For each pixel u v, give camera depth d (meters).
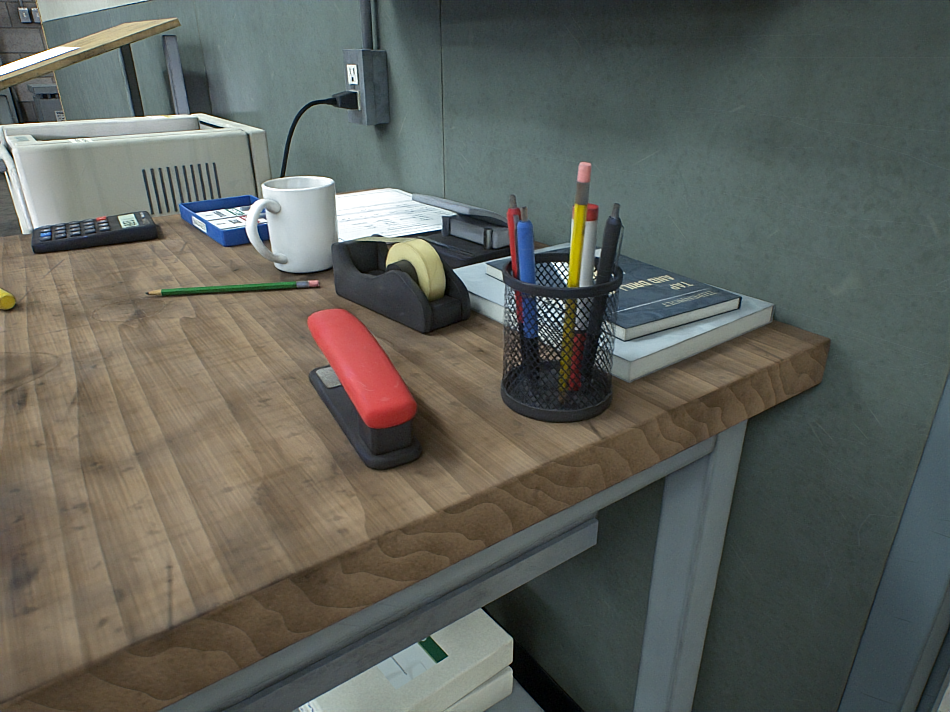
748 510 0.734
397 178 1.172
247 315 0.652
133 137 1.055
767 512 0.714
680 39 0.657
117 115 3.137
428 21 0.983
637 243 0.767
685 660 0.752
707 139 0.660
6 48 5.969
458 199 1.036
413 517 0.374
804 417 0.651
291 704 0.514
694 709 0.889
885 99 0.525
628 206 0.764
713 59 0.634
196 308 0.669
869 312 0.576
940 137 0.502
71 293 0.711
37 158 0.966
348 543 0.355
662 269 0.680
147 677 0.305
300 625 0.348
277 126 1.562
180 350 0.578
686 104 0.670
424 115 1.054
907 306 0.550
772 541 0.719
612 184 0.775
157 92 2.407
